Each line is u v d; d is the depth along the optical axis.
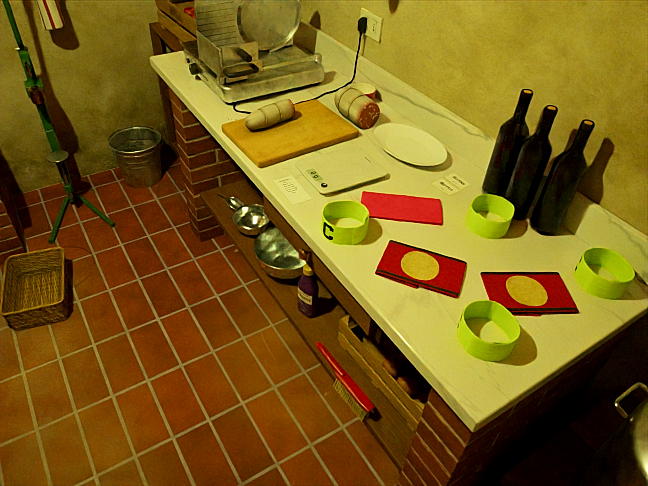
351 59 1.870
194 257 2.456
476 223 1.267
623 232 1.180
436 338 1.035
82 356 2.011
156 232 2.577
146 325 2.140
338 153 1.498
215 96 1.769
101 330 2.109
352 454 1.768
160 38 2.610
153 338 2.093
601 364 1.350
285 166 1.468
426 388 1.613
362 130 1.640
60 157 2.389
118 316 2.169
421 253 1.206
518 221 1.329
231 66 1.632
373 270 1.171
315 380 1.982
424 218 1.307
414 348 1.014
